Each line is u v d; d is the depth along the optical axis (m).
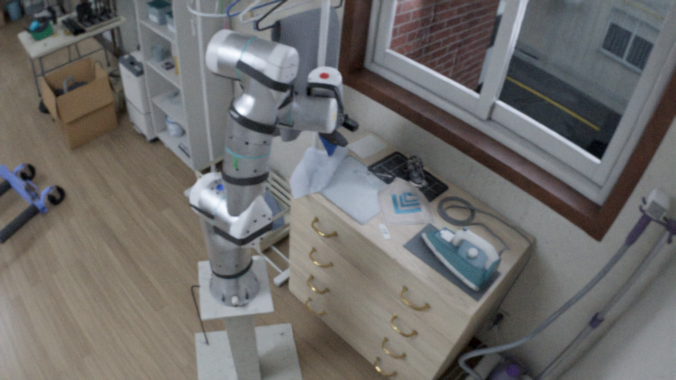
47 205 2.465
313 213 1.654
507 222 1.545
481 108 1.569
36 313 1.925
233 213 1.052
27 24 4.326
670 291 0.953
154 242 2.357
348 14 1.657
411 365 1.659
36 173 2.661
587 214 1.315
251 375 1.784
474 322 1.483
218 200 1.085
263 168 1.007
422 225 1.506
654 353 0.796
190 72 2.234
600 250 1.321
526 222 1.513
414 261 1.392
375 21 1.704
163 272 2.221
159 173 2.757
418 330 1.515
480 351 1.455
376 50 1.798
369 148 1.786
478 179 1.592
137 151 2.897
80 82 2.865
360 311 1.743
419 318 1.478
